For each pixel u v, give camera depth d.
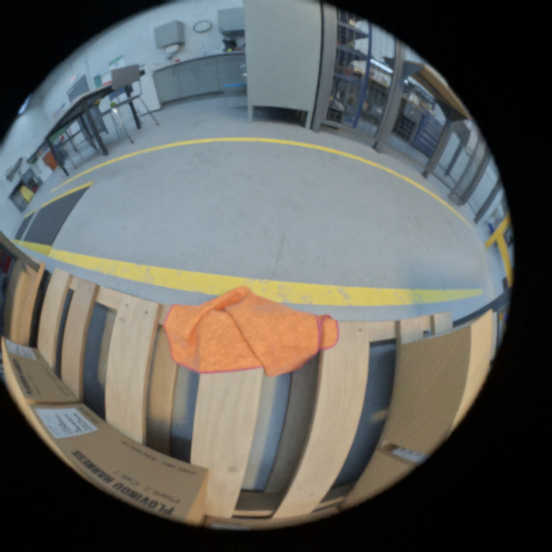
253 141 0.757
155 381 0.264
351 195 0.536
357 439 0.166
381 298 0.346
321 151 0.714
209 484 0.080
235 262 0.414
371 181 0.600
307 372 0.272
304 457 0.113
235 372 0.197
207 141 0.785
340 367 0.188
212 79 1.499
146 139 0.980
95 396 0.223
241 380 0.191
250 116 0.888
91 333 0.317
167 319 0.246
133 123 1.693
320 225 0.463
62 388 0.119
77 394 0.138
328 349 0.204
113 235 0.481
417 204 0.549
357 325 0.216
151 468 0.065
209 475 0.095
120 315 0.234
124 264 0.421
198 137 0.836
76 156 1.648
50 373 0.126
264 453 0.188
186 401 0.258
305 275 0.391
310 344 0.218
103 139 1.614
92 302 0.251
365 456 0.116
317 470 0.088
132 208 0.540
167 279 0.396
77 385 0.150
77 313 0.229
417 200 0.568
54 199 0.795
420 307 0.313
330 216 0.481
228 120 1.009
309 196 0.525
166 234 0.465
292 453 0.173
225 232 0.458
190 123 1.053
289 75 0.555
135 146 0.933
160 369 0.279
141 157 0.783
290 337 0.222
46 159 1.706
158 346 0.304
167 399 0.246
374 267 0.391
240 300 0.275
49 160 1.831
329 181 0.574
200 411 0.166
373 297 0.350
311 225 0.463
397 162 0.802
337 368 0.188
